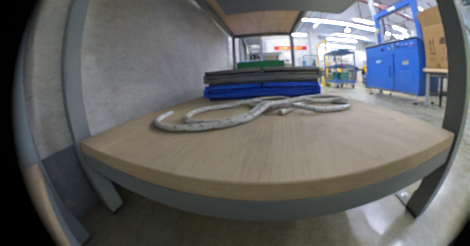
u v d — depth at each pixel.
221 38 1.248
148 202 0.212
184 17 0.596
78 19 0.083
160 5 0.399
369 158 0.088
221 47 1.257
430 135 0.083
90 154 0.112
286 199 0.086
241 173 0.095
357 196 0.082
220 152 0.128
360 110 0.237
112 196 0.156
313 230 0.163
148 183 0.098
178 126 0.181
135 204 0.194
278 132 0.170
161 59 0.470
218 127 0.191
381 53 1.307
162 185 0.095
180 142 0.149
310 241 0.142
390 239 0.083
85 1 0.080
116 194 0.169
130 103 0.326
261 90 0.454
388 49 1.147
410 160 0.071
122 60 0.283
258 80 0.461
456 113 0.057
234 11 0.432
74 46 0.094
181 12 0.560
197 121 0.206
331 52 2.741
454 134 0.058
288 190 0.084
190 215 0.204
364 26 3.820
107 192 0.148
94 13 0.144
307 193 0.083
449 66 0.063
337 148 0.115
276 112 0.270
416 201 0.101
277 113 0.262
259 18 1.029
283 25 1.198
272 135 0.162
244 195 0.087
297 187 0.082
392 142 0.101
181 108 0.372
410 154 0.072
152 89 0.430
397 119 0.158
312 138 0.144
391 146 0.095
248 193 0.087
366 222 0.140
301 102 0.310
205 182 0.088
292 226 0.180
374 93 1.807
